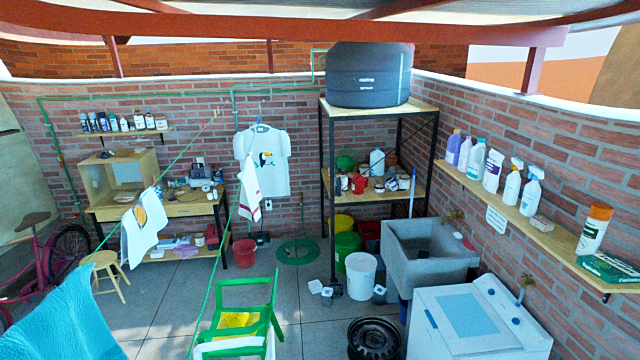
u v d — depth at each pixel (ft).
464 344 5.696
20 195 11.126
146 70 15.073
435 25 5.626
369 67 9.062
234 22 5.290
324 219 14.038
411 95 11.562
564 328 5.560
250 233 13.460
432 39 5.711
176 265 12.660
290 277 11.810
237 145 9.467
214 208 11.312
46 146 11.676
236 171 12.770
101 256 10.685
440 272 7.954
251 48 15.178
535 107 5.869
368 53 8.955
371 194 10.674
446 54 16.207
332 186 10.032
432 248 9.736
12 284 10.790
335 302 10.639
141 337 9.559
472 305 6.523
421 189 10.939
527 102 5.998
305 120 12.280
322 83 11.818
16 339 2.429
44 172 12.024
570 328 5.448
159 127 11.365
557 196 5.496
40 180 11.935
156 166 11.903
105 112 11.447
